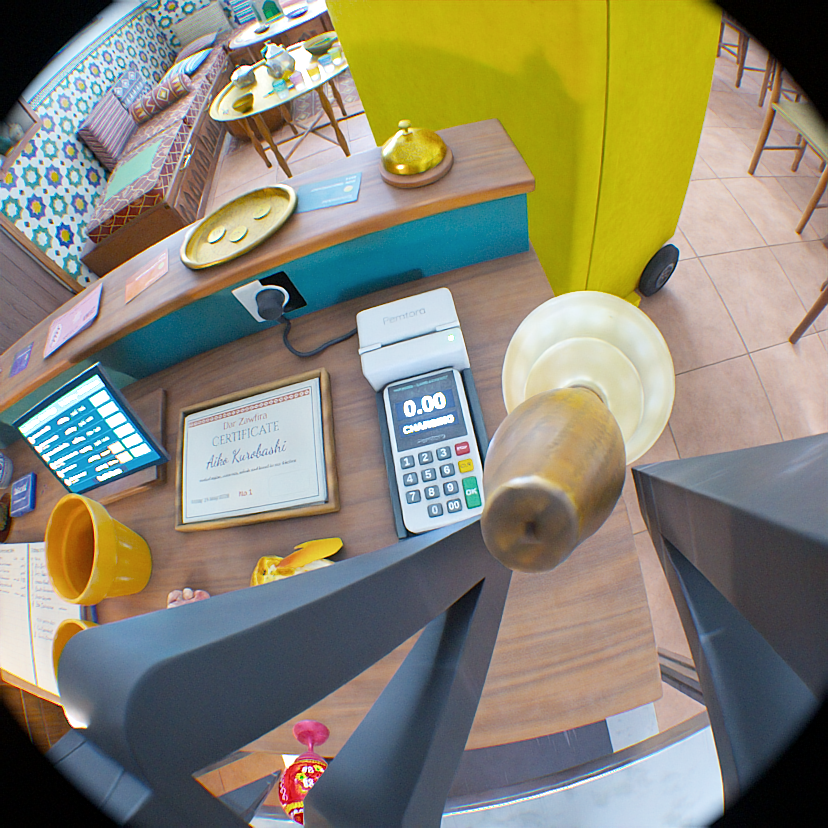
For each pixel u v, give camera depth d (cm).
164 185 167.4
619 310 17.4
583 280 89.9
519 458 5.8
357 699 41.0
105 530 42.9
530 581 42.1
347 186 49.5
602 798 29.3
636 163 70.2
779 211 130.9
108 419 49.4
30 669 48.9
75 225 173.0
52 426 48.6
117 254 184.5
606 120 54.1
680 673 49.9
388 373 48.1
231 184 210.8
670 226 107.5
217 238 51.6
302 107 228.1
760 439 106.2
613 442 6.6
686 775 27.6
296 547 46.9
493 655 40.0
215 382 60.5
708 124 157.2
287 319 59.4
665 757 29.4
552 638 39.3
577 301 18.2
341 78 234.5
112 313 53.4
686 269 131.9
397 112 96.8
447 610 6.9
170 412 60.8
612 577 40.1
